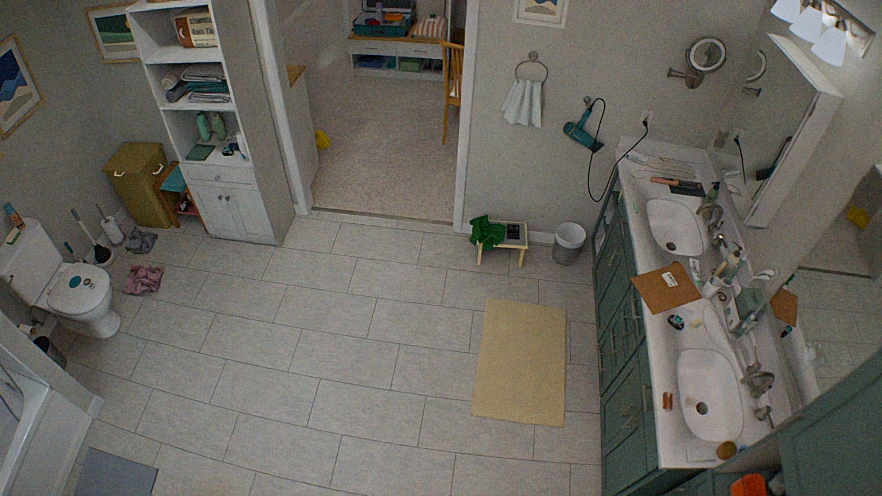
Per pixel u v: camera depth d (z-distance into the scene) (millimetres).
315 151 3659
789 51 1542
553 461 2291
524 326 2849
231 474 2154
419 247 3256
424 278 3079
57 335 2591
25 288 2190
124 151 2973
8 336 1629
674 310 1900
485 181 2994
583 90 2412
